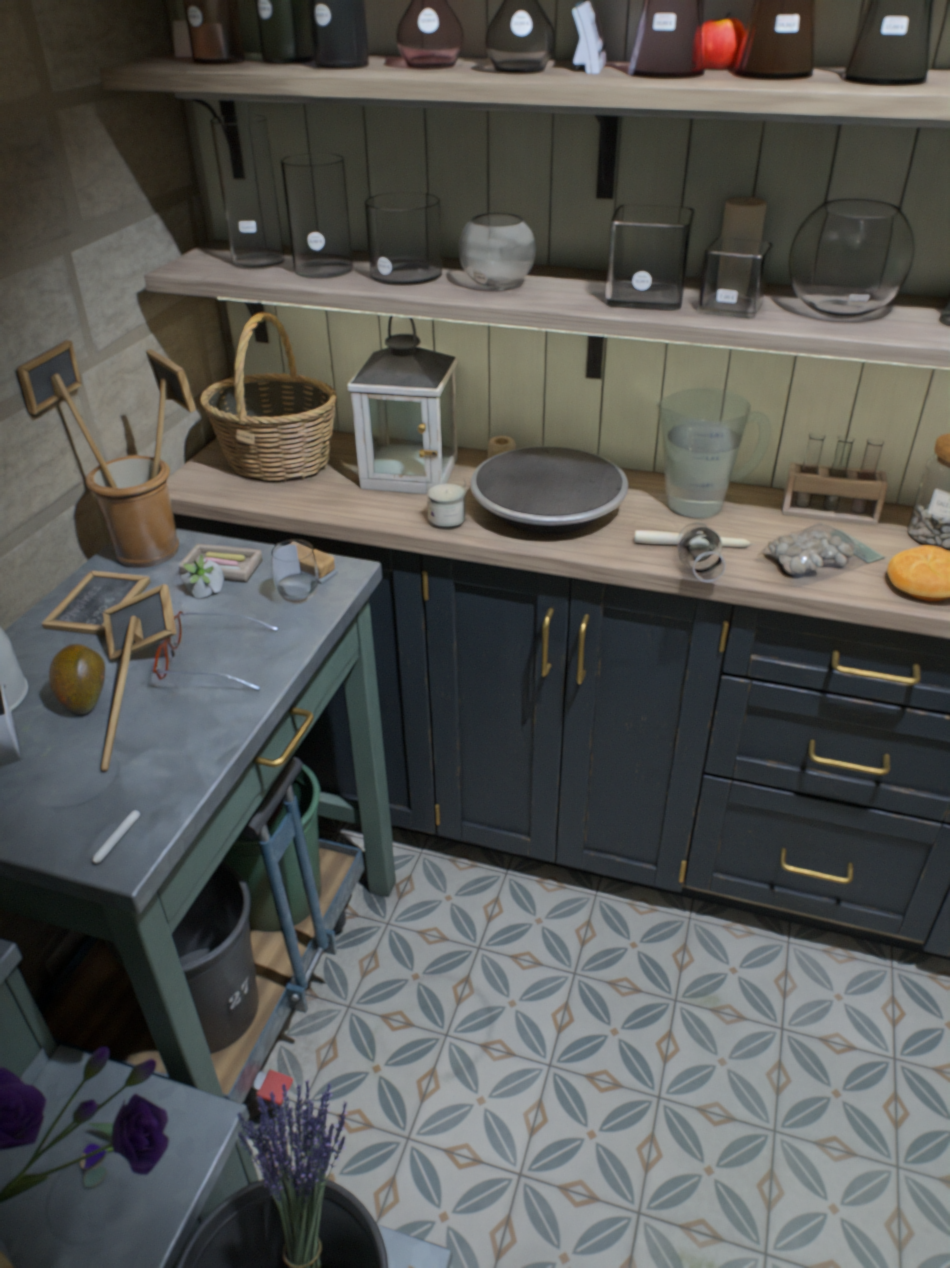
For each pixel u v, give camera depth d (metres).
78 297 1.538
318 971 1.926
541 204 1.585
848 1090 1.720
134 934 1.142
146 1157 0.815
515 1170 1.617
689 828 1.852
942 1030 1.810
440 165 1.598
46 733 1.284
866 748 1.629
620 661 1.682
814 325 1.383
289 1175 1.155
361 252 1.710
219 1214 1.180
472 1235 1.538
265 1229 1.246
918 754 1.604
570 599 1.646
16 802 1.184
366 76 1.332
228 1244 1.211
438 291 1.527
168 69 1.418
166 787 1.201
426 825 2.089
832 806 1.713
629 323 1.416
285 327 1.860
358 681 1.714
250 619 1.488
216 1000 1.528
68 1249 1.120
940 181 1.398
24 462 1.485
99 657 1.323
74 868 1.100
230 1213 1.194
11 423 1.447
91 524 1.660
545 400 1.783
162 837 1.136
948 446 1.500
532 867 2.131
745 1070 1.752
